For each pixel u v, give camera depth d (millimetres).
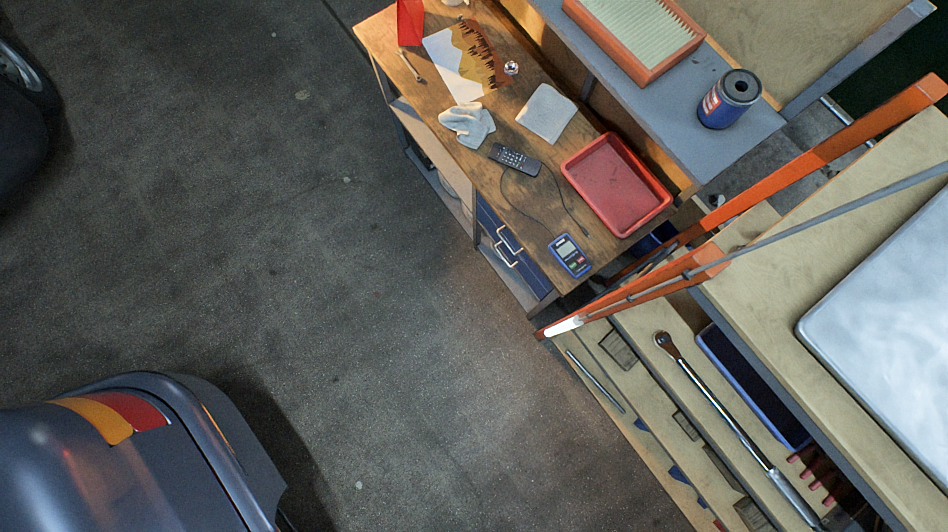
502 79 1360
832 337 552
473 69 1369
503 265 2037
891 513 523
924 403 532
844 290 566
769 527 1157
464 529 1855
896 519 522
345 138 2309
